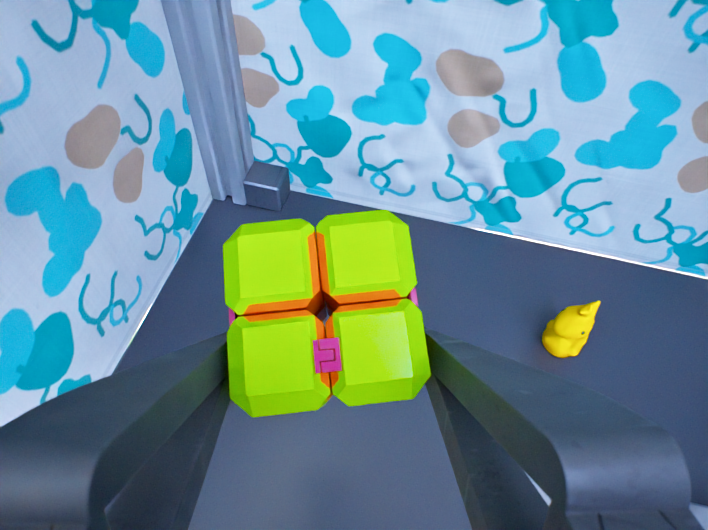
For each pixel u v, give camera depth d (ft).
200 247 1.195
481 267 1.200
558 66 0.885
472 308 1.126
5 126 0.607
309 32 0.951
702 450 0.950
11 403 0.724
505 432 0.284
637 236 1.162
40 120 0.661
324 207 1.295
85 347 0.880
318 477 0.889
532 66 0.897
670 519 0.221
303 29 0.949
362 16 0.900
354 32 0.929
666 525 0.219
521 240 1.259
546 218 1.188
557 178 1.085
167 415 0.297
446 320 1.104
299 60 1.006
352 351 0.375
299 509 0.855
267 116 1.146
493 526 0.318
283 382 0.369
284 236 0.400
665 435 0.236
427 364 0.387
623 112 0.924
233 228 1.237
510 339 1.082
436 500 0.875
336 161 1.207
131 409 0.268
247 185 1.221
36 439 0.229
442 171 1.151
